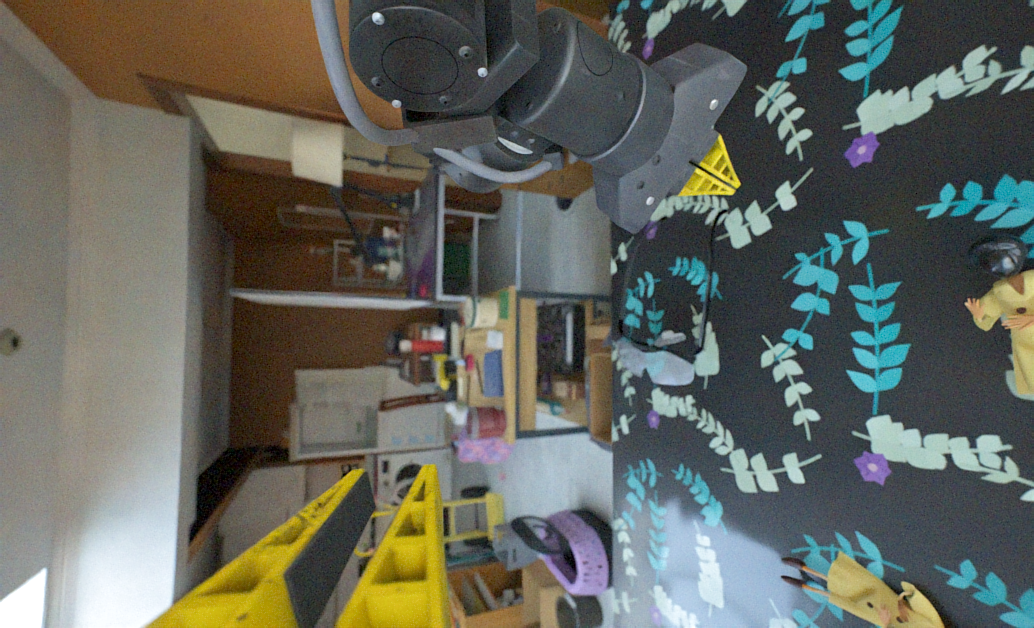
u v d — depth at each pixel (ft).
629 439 2.052
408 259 11.478
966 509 0.967
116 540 6.949
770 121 1.410
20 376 5.777
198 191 7.979
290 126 10.405
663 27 1.889
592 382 3.749
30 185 5.915
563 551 6.411
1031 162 0.893
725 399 1.550
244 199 11.737
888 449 1.095
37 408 6.102
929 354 1.025
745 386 1.475
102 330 6.959
